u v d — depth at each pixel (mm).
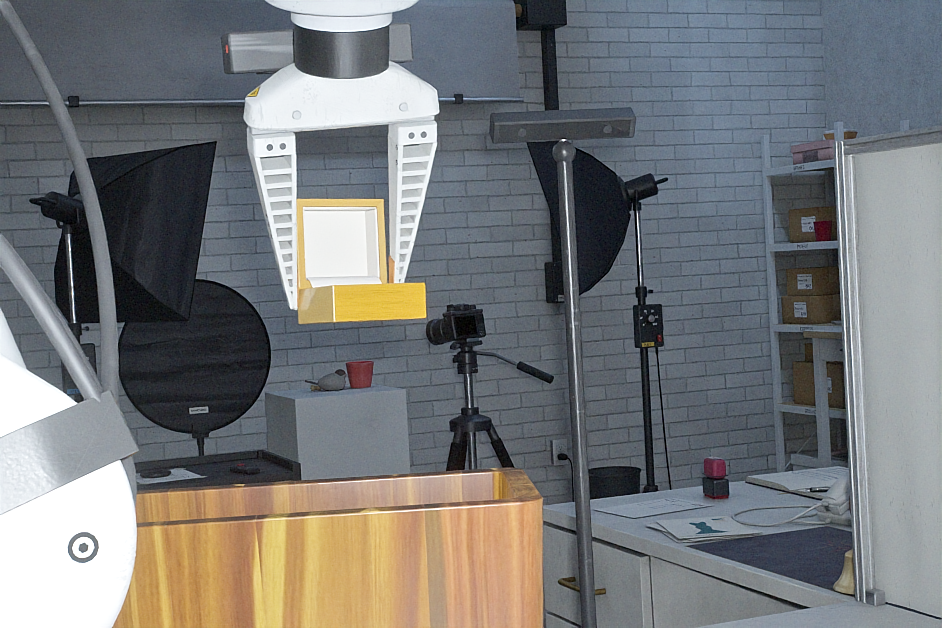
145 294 4565
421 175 983
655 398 6877
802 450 7190
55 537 467
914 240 1845
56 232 5843
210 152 4687
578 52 6715
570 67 6700
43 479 461
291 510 1063
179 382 5449
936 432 1831
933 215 1814
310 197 6237
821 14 7216
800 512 2877
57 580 467
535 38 6632
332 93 922
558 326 6684
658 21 6871
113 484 477
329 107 925
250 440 6145
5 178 5769
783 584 2298
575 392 1739
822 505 2740
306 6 875
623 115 1735
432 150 969
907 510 1891
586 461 1744
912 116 6657
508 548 929
